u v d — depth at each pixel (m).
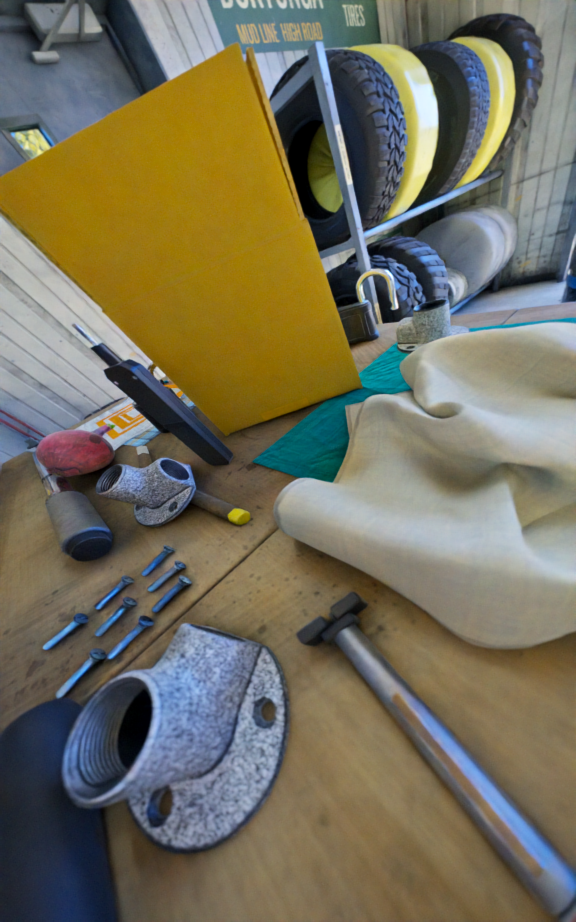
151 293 0.193
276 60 1.411
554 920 0.061
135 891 0.084
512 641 0.092
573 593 0.078
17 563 0.245
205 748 0.091
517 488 0.127
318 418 0.264
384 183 1.220
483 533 0.096
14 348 1.205
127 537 0.221
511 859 0.063
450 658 0.101
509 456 0.114
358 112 1.063
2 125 1.092
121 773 0.083
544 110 1.737
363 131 1.097
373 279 1.527
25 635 0.177
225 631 0.136
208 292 0.198
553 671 0.090
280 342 0.232
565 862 0.063
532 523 0.124
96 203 0.157
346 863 0.076
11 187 0.148
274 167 0.156
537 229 2.168
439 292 1.706
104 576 0.195
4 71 1.055
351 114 1.078
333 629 0.110
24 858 0.080
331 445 0.224
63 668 0.150
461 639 0.104
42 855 0.081
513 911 0.064
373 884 0.072
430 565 0.094
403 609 0.118
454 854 0.071
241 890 0.078
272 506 0.193
